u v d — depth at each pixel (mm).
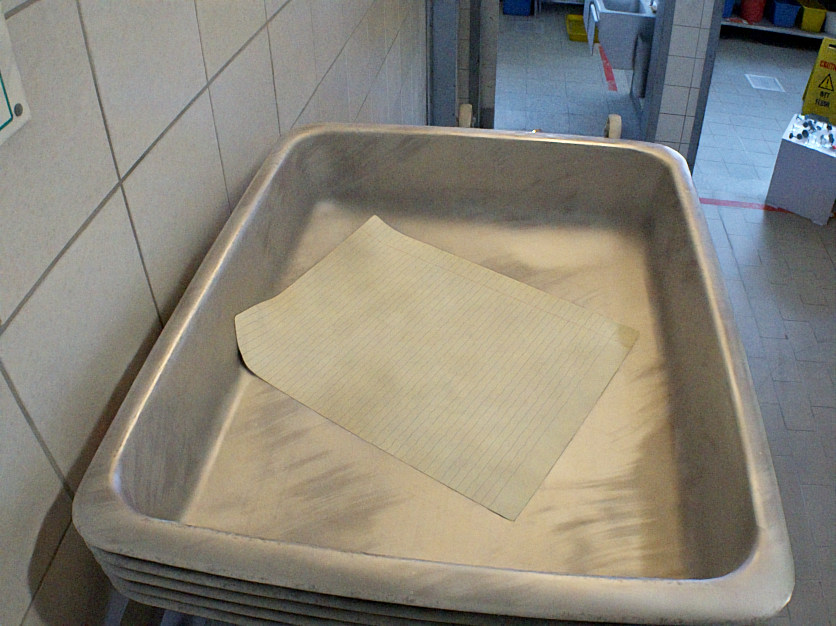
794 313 3223
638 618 365
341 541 510
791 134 3700
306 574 394
